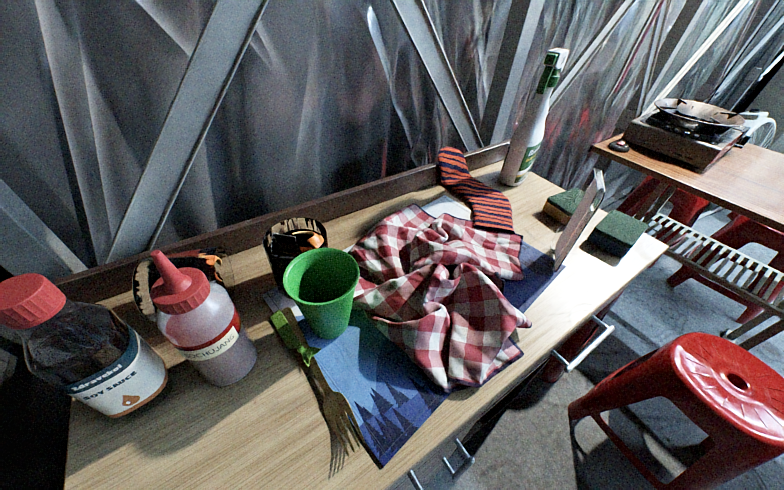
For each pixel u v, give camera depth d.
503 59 0.718
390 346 0.387
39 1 1.154
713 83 1.727
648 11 4.131
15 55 1.196
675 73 3.045
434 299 0.406
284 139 0.870
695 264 1.196
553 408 1.146
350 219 0.578
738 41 1.462
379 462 0.298
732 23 6.096
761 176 1.047
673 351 0.844
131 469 0.286
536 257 0.521
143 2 1.303
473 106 1.206
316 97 0.850
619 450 1.054
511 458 1.022
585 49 0.797
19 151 1.357
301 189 1.001
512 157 0.649
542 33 1.203
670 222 1.394
